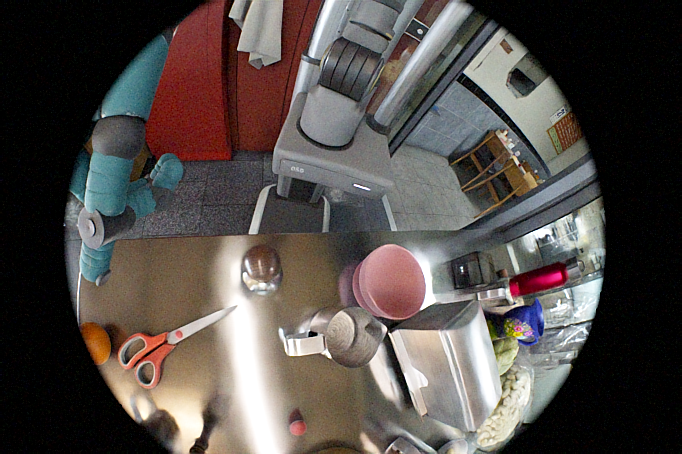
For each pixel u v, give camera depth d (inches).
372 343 8.85
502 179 121.07
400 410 9.83
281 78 33.41
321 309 11.02
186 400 6.35
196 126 34.12
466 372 6.87
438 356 8.02
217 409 6.80
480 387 6.57
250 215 44.64
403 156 78.38
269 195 37.61
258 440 6.72
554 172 98.58
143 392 5.40
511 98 54.23
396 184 68.34
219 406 6.92
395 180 69.09
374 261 12.80
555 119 57.94
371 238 14.28
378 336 8.76
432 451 6.64
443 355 7.71
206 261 9.70
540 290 15.75
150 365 6.30
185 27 13.99
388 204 62.27
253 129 45.00
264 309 9.92
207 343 8.12
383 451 8.19
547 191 16.00
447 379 7.52
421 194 71.86
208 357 7.84
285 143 14.01
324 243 12.77
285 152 13.84
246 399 7.62
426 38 10.08
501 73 43.62
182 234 36.88
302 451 7.10
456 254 17.36
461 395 6.77
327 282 11.81
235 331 8.91
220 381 7.55
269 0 14.43
